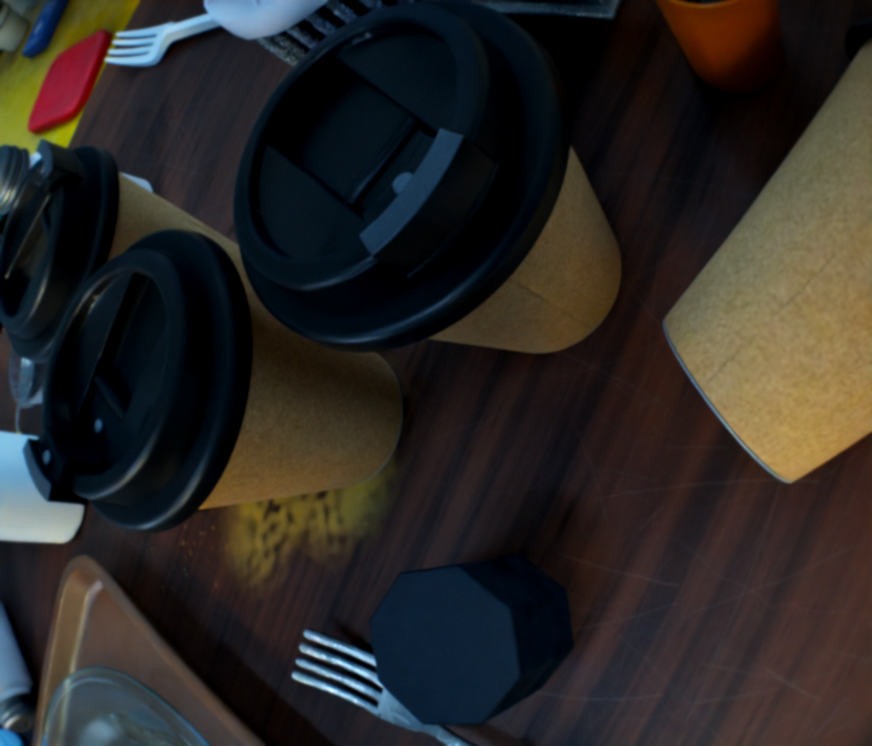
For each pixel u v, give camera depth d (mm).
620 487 217
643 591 207
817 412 138
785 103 202
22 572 427
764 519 190
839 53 191
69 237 220
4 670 381
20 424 452
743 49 182
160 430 165
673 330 165
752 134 208
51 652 354
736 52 184
